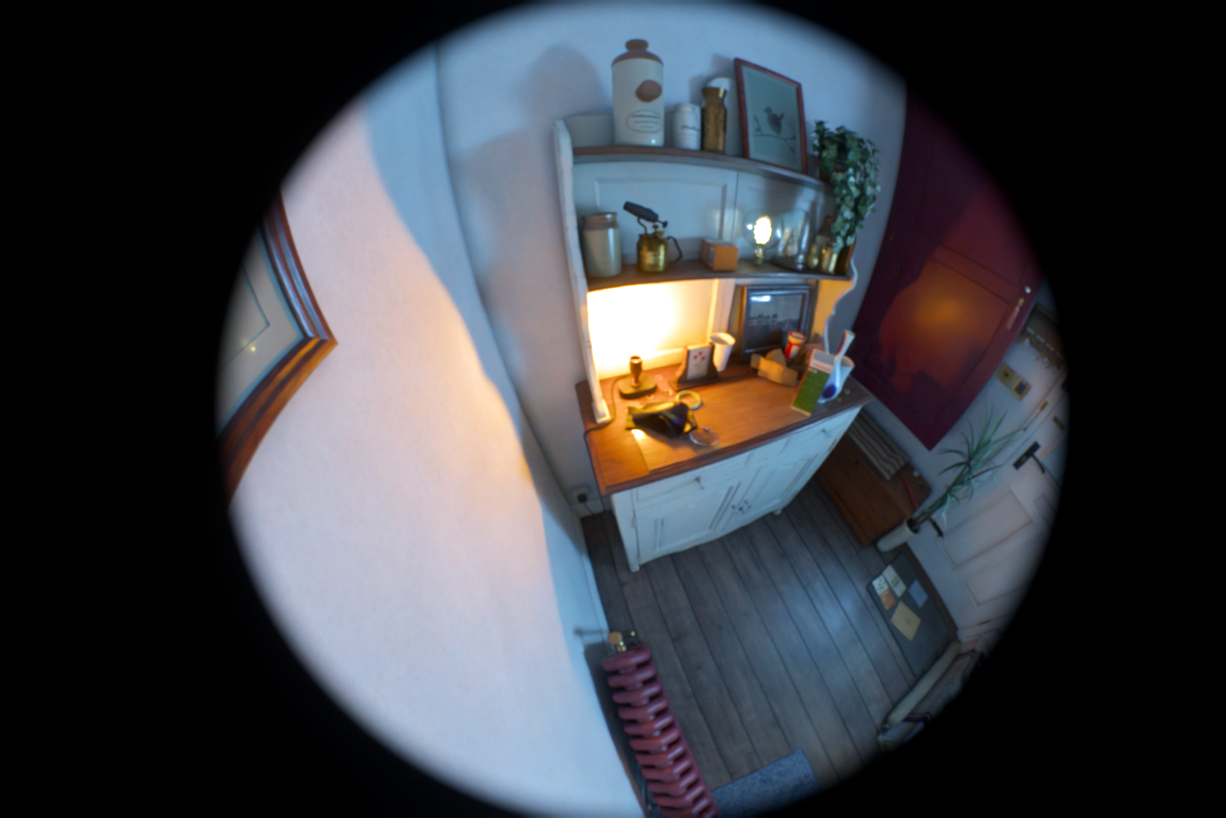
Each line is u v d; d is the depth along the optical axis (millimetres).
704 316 846
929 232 601
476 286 576
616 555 1375
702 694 821
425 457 266
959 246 501
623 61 240
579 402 814
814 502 1538
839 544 1305
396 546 169
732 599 1167
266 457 64
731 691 815
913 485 1060
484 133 344
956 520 849
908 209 637
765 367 851
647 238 527
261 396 60
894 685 598
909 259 747
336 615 76
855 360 1221
